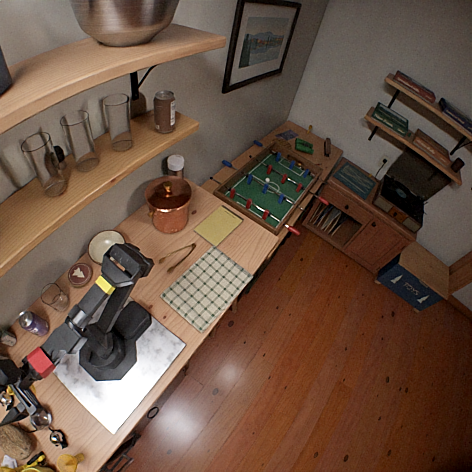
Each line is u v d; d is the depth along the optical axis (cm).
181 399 145.2
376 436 147.9
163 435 130.0
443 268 200.7
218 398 150.2
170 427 133.8
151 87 73.0
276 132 197.2
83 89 32.5
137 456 118.7
